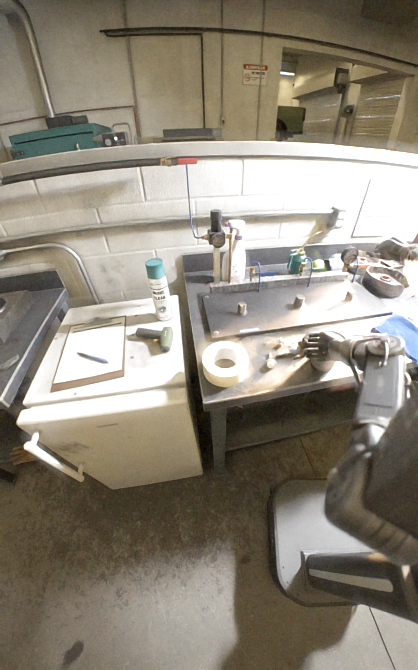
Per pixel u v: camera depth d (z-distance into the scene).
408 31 2.353
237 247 0.922
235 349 0.639
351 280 0.999
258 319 0.793
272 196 0.934
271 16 2.179
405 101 3.014
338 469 0.231
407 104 3.009
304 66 7.843
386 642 0.646
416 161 0.900
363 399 0.332
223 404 0.588
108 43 2.128
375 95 5.241
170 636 0.695
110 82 2.403
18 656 0.624
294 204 0.972
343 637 0.670
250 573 0.857
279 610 0.754
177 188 0.849
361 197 0.996
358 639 0.660
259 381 0.614
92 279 1.029
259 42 2.361
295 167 0.868
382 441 0.206
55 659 0.624
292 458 1.229
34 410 0.580
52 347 0.761
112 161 0.737
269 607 0.763
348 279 1.040
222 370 0.582
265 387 0.599
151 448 0.786
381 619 0.696
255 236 1.042
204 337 0.749
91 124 1.963
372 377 0.359
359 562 0.427
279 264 1.159
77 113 2.541
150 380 0.656
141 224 0.898
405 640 0.644
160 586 0.821
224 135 3.048
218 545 0.939
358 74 5.157
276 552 0.751
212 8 2.064
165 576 0.849
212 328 0.760
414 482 0.149
